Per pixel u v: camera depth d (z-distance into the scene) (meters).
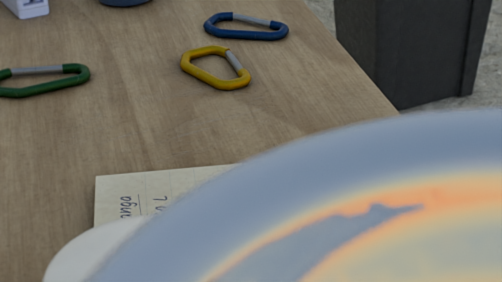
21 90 0.775
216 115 0.750
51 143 0.708
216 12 0.964
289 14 0.958
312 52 0.868
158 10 0.970
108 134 0.721
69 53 0.867
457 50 2.400
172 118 0.746
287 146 0.214
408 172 0.215
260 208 0.196
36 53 0.867
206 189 0.197
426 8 2.274
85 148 0.701
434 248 0.217
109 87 0.799
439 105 2.433
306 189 0.204
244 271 0.189
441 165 0.218
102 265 0.172
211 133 0.722
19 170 0.672
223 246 0.186
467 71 2.434
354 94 0.785
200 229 0.187
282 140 0.712
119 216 0.597
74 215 0.618
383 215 0.213
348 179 0.210
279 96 0.782
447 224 0.219
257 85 0.802
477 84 2.550
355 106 0.765
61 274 0.392
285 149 0.213
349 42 2.366
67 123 0.738
